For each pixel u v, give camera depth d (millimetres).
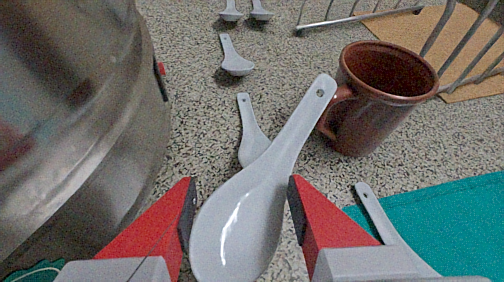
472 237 208
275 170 133
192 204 112
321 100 146
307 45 379
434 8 502
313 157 247
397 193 229
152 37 358
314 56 362
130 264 71
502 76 363
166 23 386
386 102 179
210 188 217
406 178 240
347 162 247
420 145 269
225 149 244
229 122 267
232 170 230
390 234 199
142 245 81
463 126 294
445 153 265
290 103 294
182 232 93
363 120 202
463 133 286
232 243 113
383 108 185
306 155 248
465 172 251
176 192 107
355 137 222
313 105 146
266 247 115
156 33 365
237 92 298
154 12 404
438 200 227
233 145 248
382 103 182
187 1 439
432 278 60
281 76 325
